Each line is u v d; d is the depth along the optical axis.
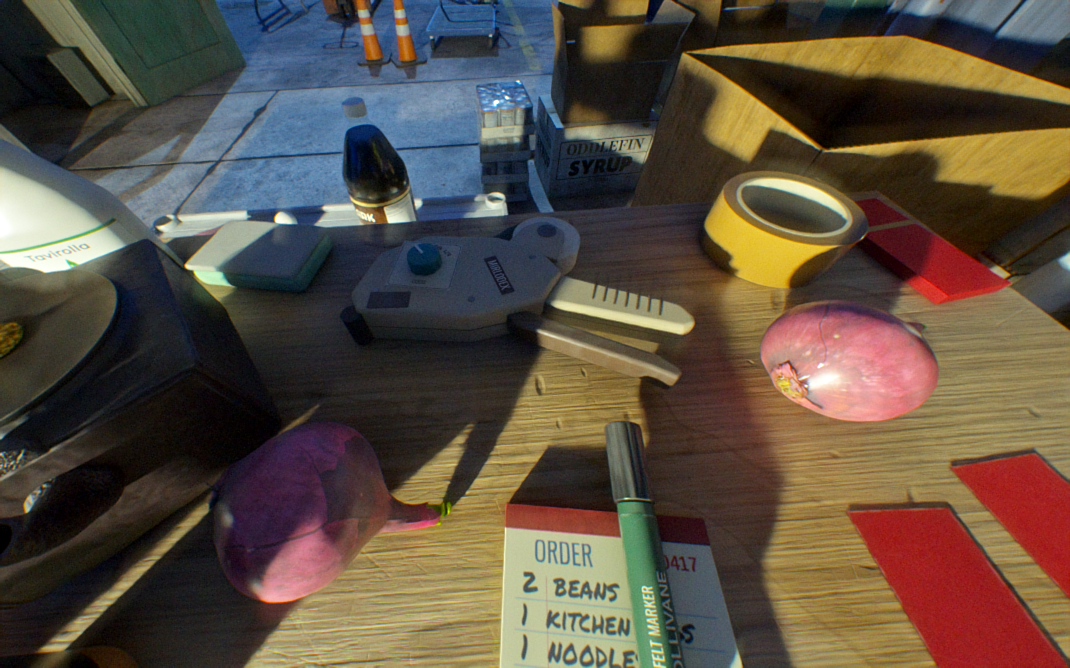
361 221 0.612
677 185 0.611
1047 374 0.234
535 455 0.212
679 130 0.591
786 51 0.574
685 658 0.150
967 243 0.491
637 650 0.146
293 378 0.250
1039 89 0.444
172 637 0.165
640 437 0.195
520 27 3.513
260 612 0.170
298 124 2.229
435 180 1.758
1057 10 0.648
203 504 0.201
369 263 0.324
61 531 0.124
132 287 0.176
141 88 2.398
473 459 0.211
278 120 2.278
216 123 2.279
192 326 0.177
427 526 0.183
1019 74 0.458
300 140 2.086
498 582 0.174
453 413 0.230
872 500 0.191
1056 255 0.476
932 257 0.291
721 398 0.231
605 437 0.204
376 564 0.180
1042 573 0.170
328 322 0.282
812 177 0.378
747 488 0.197
